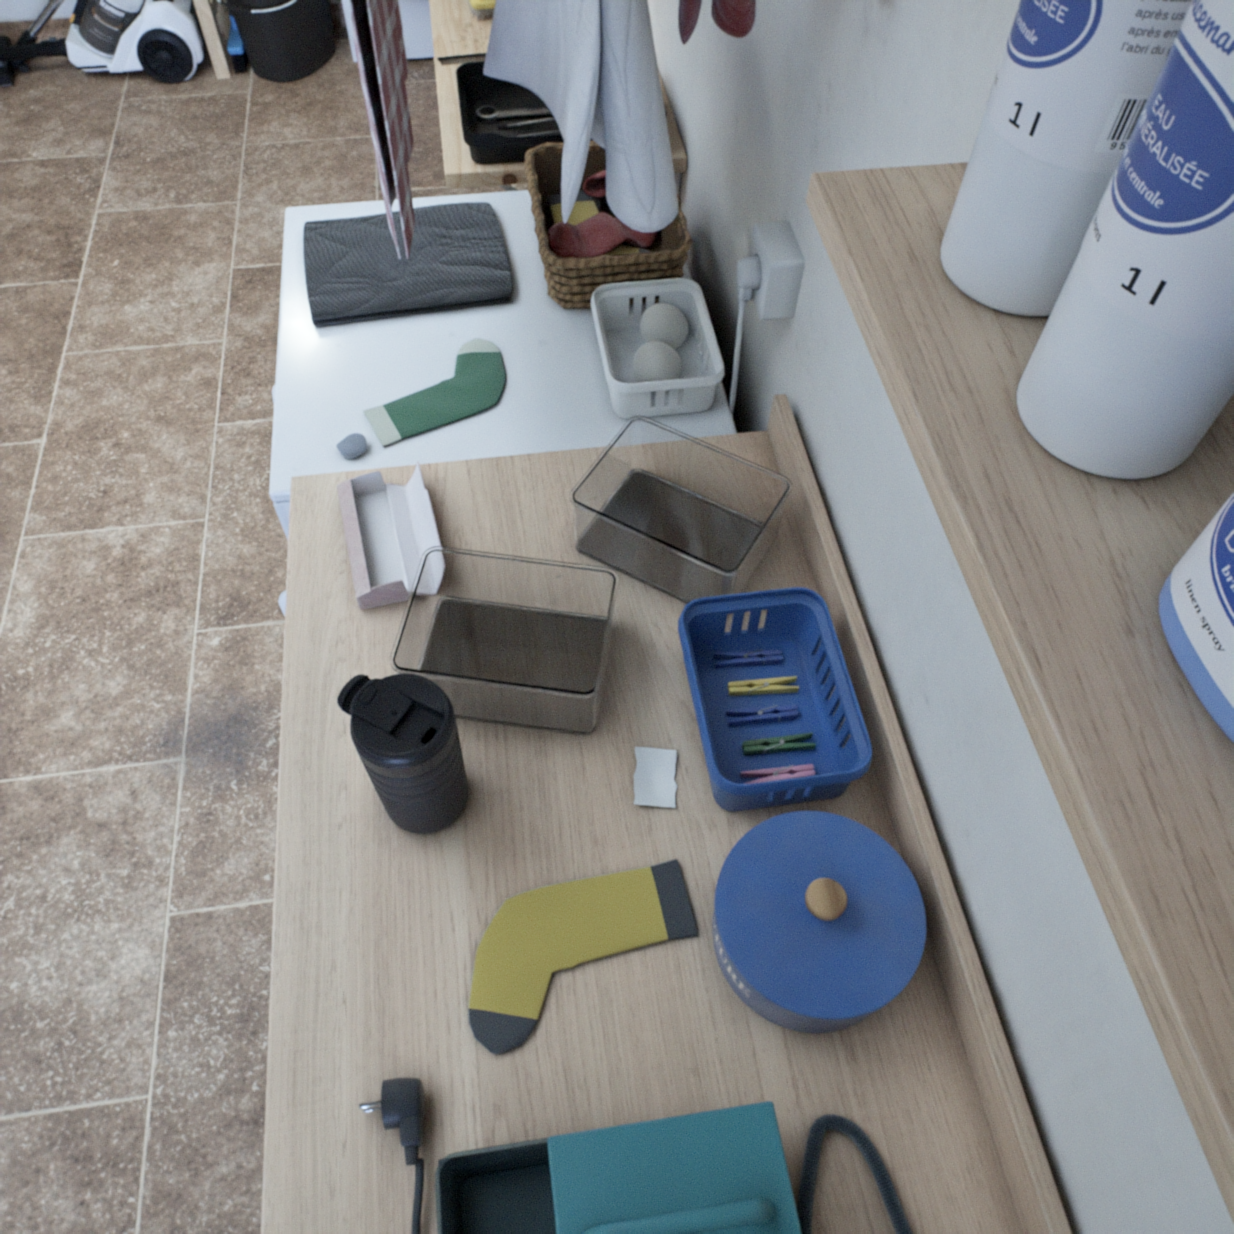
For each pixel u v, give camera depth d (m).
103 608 2.181
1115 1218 0.703
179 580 2.226
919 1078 0.850
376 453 1.302
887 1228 0.789
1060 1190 0.779
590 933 0.905
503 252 1.507
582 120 0.993
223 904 1.827
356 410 1.344
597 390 1.373
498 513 1.185
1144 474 0.446
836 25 0.967
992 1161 0.816
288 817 0.970
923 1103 0.839
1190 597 0.384
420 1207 0.779
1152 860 0.353
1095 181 0.448
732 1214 0.623
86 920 1.806
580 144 1.011
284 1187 0.797
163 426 2.484
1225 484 0.452
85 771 1.970
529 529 1.172
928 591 0.903
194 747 2.001
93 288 2.769
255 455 2.436
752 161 1.302
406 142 1.151
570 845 0.959
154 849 1.882
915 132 0.825
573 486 1.210
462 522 1.176
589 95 0.970
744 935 0.840
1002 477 0.452
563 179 1.064
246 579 2.231
